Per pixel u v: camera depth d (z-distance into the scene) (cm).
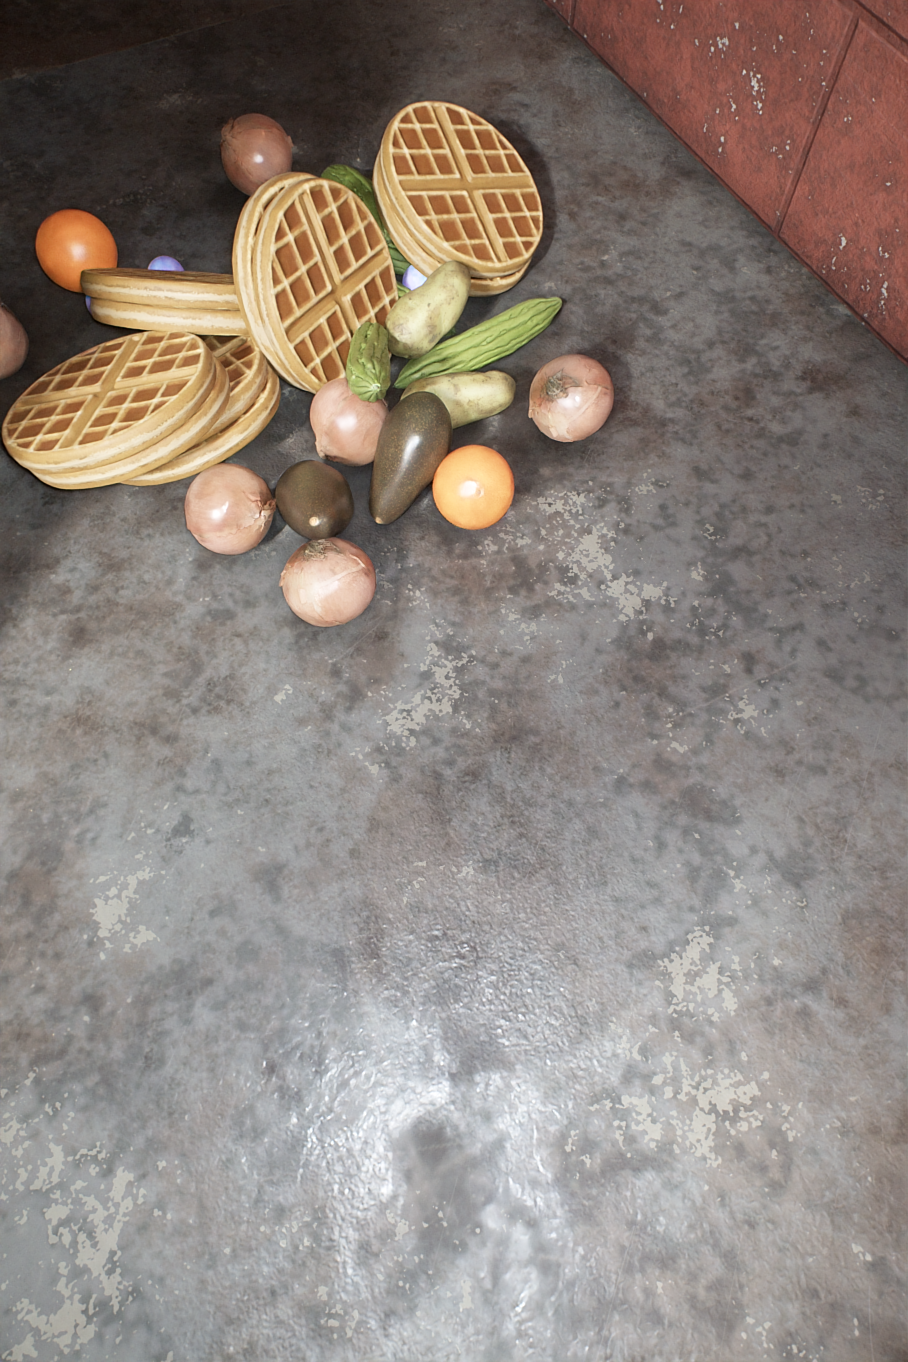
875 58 82.2
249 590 80.4
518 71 113.0
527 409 89.7
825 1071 63.3
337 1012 64.9
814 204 93.7
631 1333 56.9
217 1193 60.1
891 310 90.7
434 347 89.0
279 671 76.9
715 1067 63.4
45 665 77.1
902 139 82.7
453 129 93.0
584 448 87.5
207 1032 64.3
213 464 78.8
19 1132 61.8
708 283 97.2
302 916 67.8
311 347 82.4
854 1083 63.0
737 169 101.0
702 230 100.7
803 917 67.8
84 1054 63.8
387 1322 57.1
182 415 72.2
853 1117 62.1
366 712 75.2
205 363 74.7
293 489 76.0
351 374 74.9
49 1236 59.2
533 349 93.2
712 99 100.2
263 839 70.4
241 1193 60.1
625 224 101.2
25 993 65.6
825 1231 59.3
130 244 99.7
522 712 75.2
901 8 78.9
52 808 71.6
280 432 88.4
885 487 85.3
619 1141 61.4
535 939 67.1
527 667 77.0
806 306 95.6
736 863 69.6
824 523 83.6
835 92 86.8
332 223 83.0
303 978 65.9
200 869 69.4
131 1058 63.7
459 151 92.8
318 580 72.7
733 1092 62.7
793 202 96.0
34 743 74.0
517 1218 59.5
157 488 85.4
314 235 81.8
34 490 85.2
